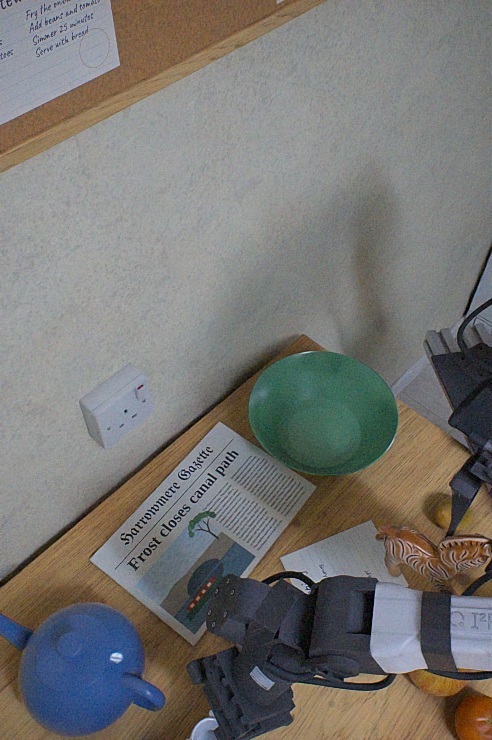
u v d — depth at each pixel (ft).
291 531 3.328
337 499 3.436
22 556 3.270
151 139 2.349
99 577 3.178
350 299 4.555
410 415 3.748
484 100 4.340
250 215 3.074
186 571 3.177
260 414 3.554
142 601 3.091
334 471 3.389
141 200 2.482
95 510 3.379
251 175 2.906
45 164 2.077
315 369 3.726
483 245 6.235
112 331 2.794
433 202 4.685
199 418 3.859
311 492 3.429
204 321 3.296
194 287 3.063
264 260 3.398
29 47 1.791
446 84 3.810
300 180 3.226
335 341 4.792
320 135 3.136
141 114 2.252
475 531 3.346
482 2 3.586
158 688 2.898
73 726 2.587
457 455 3.601
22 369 2.518
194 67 2.242
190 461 3.523
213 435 3.616
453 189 4.832
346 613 2.027
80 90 1.986
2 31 1.715
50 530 3.328
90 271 2.492
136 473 3.664
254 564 3.202
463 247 5.807
